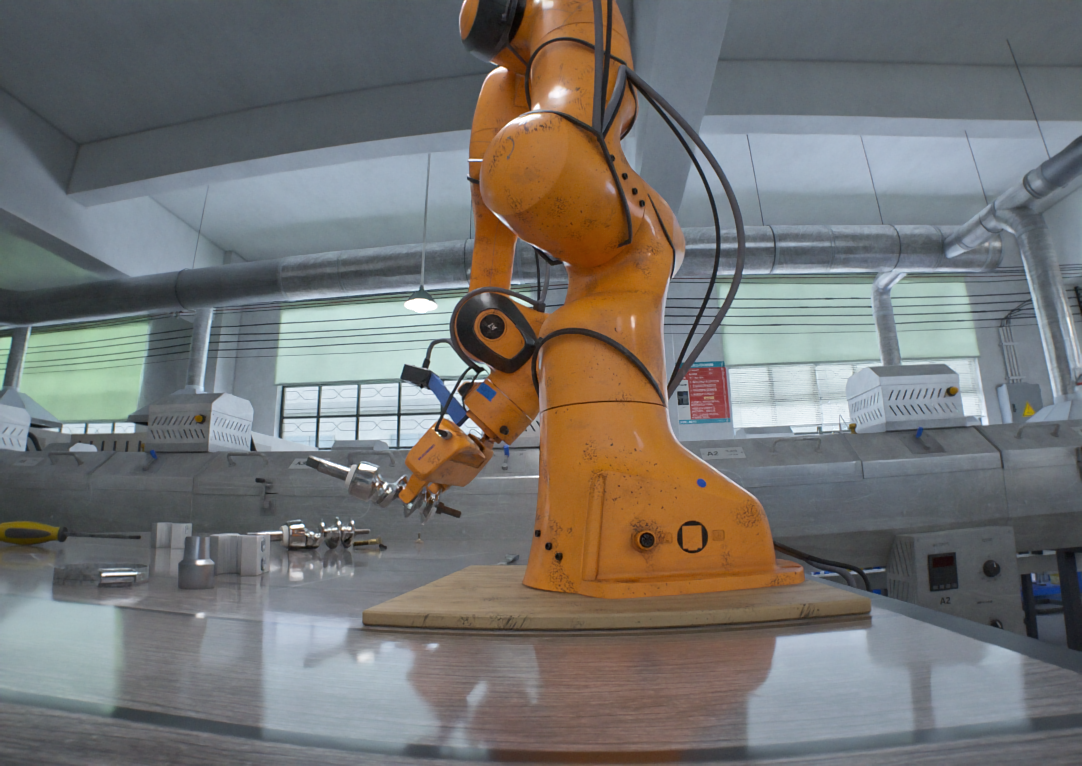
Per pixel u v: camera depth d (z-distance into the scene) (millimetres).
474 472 828
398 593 445
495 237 808
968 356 5895
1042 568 1639
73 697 159
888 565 1399
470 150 722
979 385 5888
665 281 491
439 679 210
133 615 295
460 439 679
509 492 1481
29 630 239
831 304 6208
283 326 6836
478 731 156
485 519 1471
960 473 1364
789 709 160
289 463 1614
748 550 391
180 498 1569
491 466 1536
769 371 6179
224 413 1796
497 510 1473
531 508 1466
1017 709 135
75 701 156
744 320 6271
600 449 414
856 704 157
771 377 6156
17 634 230
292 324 6828
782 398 6098
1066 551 1534
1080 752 108
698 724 155
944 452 1394
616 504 393
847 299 6201
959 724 131
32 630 239
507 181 418
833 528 1374
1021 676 159
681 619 296
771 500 1408
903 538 1325
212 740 138
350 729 154
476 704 181
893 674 180
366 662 232
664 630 291
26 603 303
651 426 424
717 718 159
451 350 6535
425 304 4212
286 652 241
